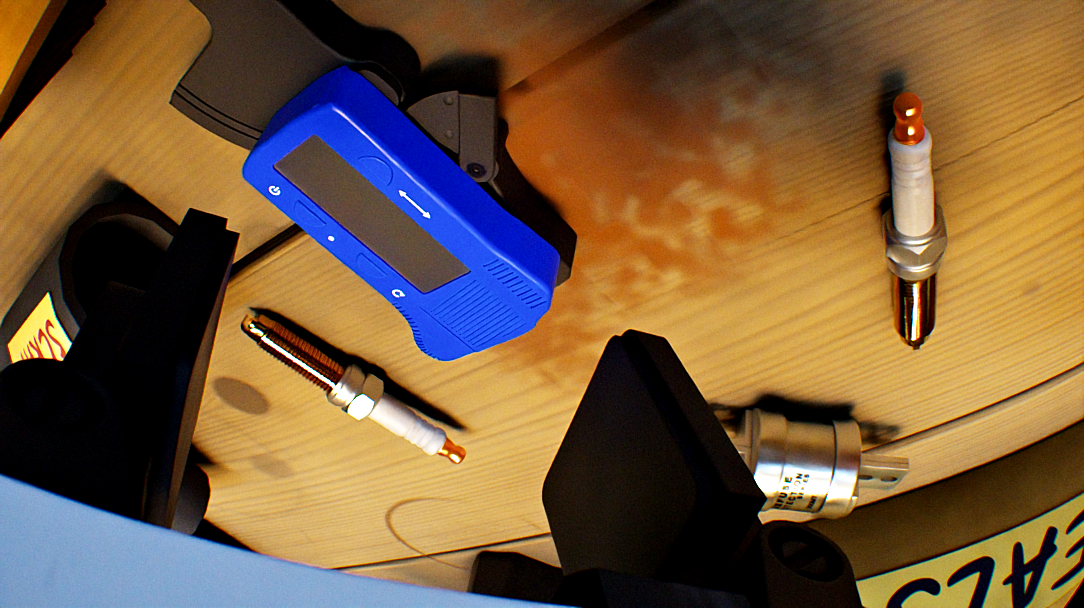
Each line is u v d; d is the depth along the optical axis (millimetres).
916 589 225
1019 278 183
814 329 208
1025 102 151
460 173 171
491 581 324
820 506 216
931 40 147
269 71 167
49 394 64
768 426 219
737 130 171
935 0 142
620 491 103
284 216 214
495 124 163
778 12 151
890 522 252
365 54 163
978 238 178
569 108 175
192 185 213
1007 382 210
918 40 148
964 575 215
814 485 213
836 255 190
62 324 194
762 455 214
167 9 175
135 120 200
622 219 194
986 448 234
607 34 170
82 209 229
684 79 165
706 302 208
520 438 267
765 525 85
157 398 70
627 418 108
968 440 232
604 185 187
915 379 215
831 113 164
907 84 155
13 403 61
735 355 220
